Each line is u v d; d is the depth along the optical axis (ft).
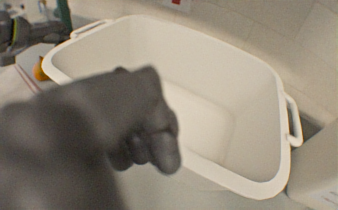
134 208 0.695
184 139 1.021
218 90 1.178
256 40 1.014
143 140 0.207
